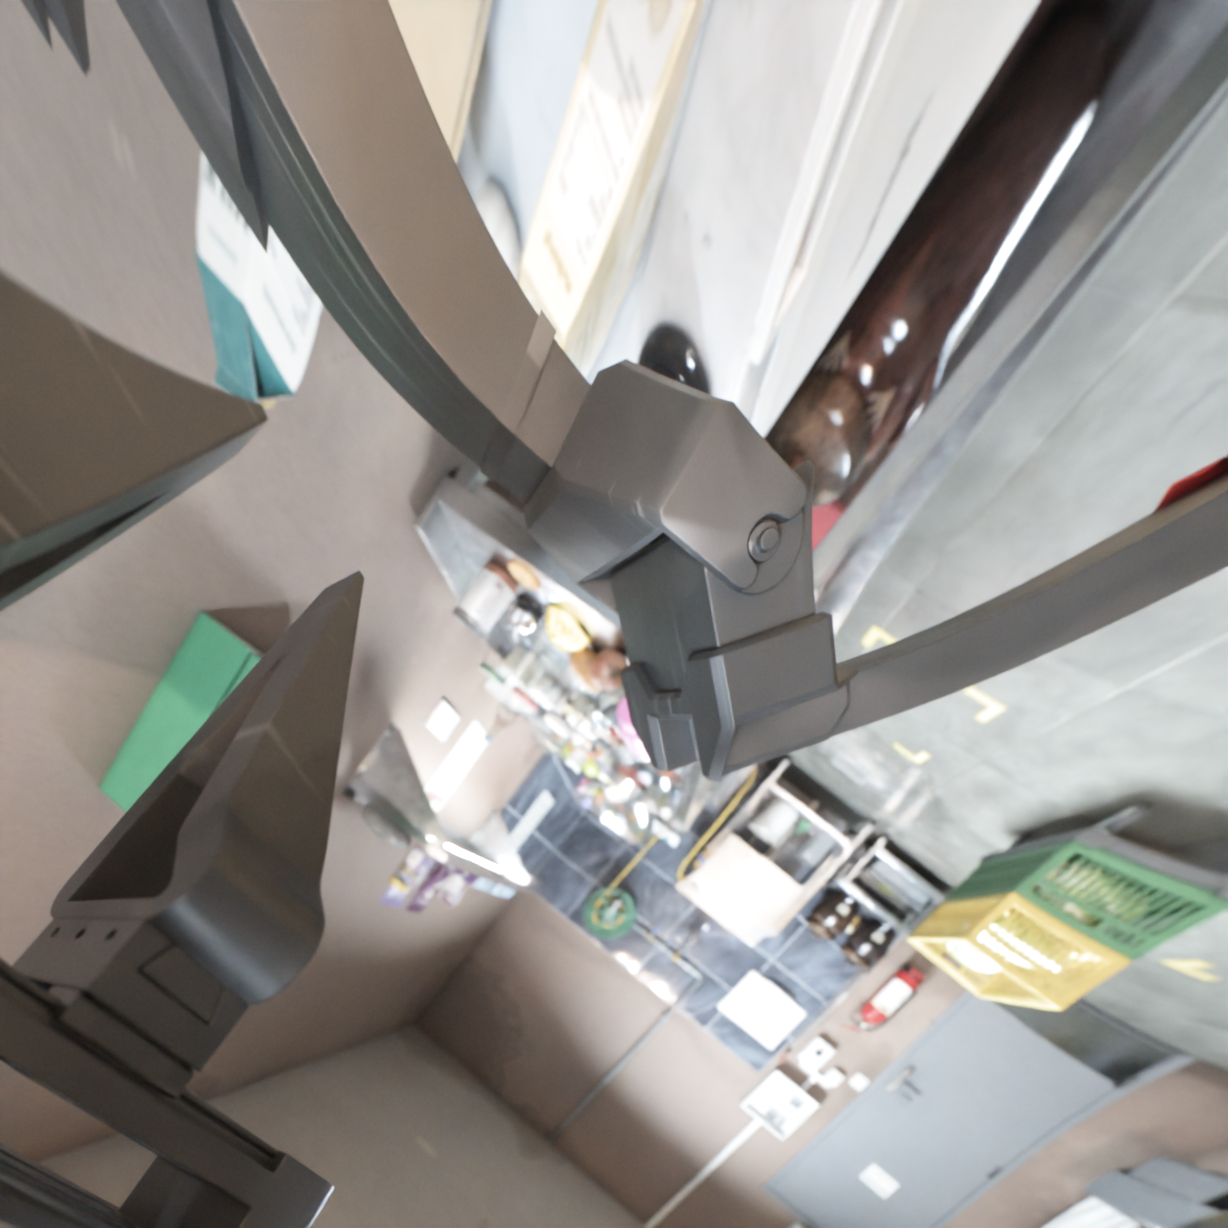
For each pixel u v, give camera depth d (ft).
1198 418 5.136
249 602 3.877
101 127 2.584
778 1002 14.774
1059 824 8.611
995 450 5.572
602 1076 16.056
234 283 2.394
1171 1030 12.462
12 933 4.228
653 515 0.658
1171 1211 11.277
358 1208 9.389
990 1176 14.137
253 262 2.370
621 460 0.666
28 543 0.262
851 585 6.124
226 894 0.292
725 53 1.757
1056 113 3.888
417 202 0.647
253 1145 0.365
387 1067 13.891
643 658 0.929
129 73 2.610
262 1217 0.361
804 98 1.692
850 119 1.770
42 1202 0.276
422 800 6.142
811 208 1.768
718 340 2.003
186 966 0.311
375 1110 12.027
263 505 3.495
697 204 1.886
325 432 3.506
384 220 0.647
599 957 15.722
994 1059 13.851
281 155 0.667
